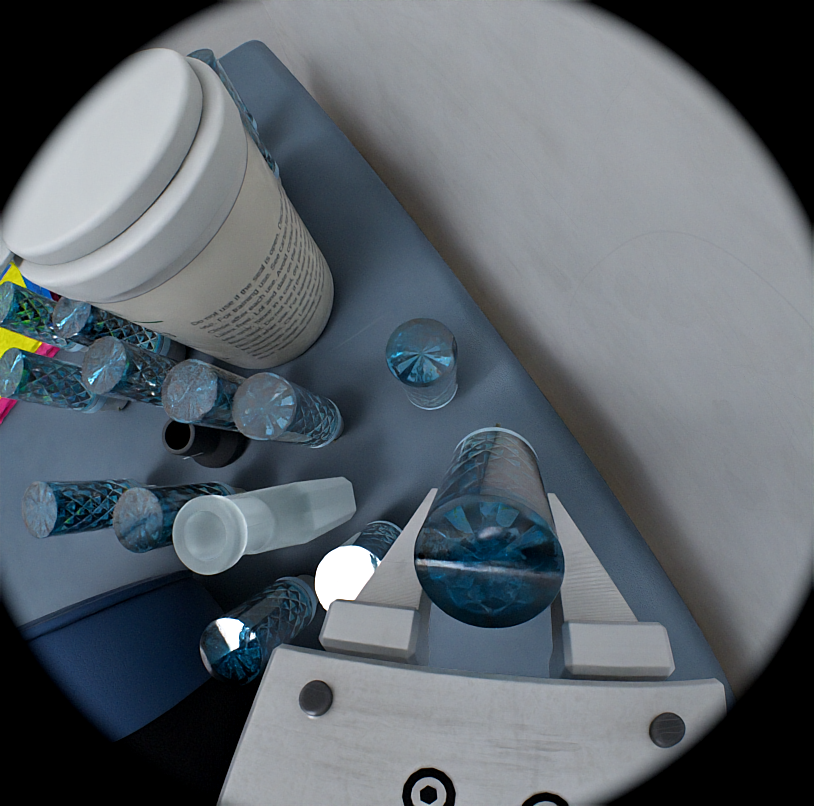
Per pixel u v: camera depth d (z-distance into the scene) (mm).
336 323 277
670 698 56
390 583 100
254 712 64
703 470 208
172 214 124
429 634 238
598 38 106
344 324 276
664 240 143
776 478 153
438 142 267
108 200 112
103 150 116
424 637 95
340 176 295
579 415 346
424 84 229
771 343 121
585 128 142
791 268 98
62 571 279
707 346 154
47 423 300
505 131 191
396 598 96
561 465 243
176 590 197
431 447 255
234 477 270
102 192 113
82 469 289
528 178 200
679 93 96
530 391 254
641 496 318
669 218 133
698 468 212
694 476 221
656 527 323
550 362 335
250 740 60
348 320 276
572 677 75
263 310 204
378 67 268
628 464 306
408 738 59
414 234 282
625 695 58
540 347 336
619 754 51
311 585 235
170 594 191
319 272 244
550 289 257
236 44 425
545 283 258
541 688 62
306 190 297
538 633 230
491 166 226
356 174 293
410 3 177
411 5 178
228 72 333
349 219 288
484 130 207
